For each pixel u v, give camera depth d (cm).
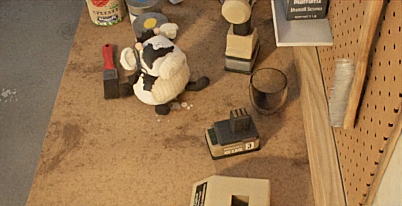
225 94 119.2
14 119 237.6
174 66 107.2
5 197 208.3
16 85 253.1
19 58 266.8
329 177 91.9
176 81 112.6
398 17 53.2
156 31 109.1
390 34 56.1
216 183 94.9
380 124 60.5
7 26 286.2
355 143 72.7
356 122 72.0
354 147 73.3
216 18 138.5
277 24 90.8
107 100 119.5
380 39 59.9
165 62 107.1
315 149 97.3
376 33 61.4
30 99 246.0
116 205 100.2
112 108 117.7
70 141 111.7
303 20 91.2
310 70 110.7
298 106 115.7
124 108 117.6
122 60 107.1
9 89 251.4
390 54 56.2
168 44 109.0
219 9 141.1
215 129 106.0
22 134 231.1
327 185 90.8
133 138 111.5
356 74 63.5
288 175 103.2
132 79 111.5
